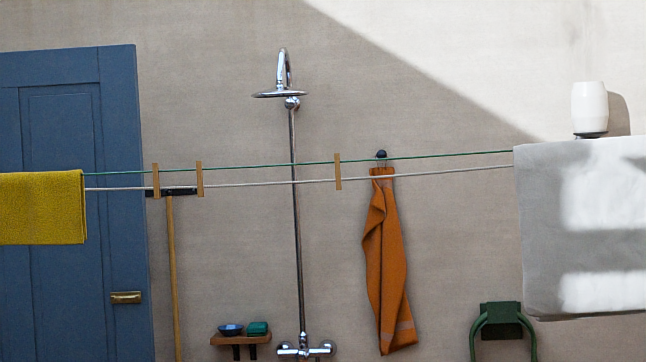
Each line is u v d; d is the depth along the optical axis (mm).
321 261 4126
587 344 4044
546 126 4020
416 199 4080
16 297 3638
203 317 4181
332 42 4083
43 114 3601
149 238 4187
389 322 4045
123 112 3572
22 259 3629
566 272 2285
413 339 4056
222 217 4155
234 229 4153
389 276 4040
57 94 3599
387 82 4070
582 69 3998
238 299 4164
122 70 3566
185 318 4188
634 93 3984
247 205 4143
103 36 4167
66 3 4175
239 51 4118
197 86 4140
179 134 4156
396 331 4079
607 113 3868
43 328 3641
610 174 2277
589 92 3846
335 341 4135
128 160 3578
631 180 2273
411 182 4079
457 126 4052
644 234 2273
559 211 2285
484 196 4055
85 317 3620
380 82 4072
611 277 2274
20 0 4192
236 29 4115
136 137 3572
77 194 2399
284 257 4139
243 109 4127
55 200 2410
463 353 4090
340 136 4096
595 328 4038
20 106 3613
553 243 2284
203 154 4151
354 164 4096
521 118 4028
